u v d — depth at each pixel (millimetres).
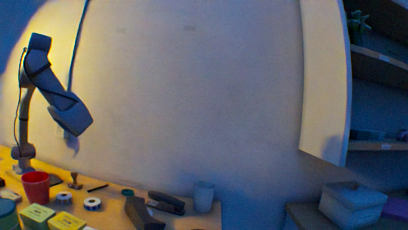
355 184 469
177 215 529
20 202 354
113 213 475
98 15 711
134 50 696
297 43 646
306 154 649
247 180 668
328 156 439
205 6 672
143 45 693
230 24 666
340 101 405
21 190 416
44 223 290
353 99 616
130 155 702
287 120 654
